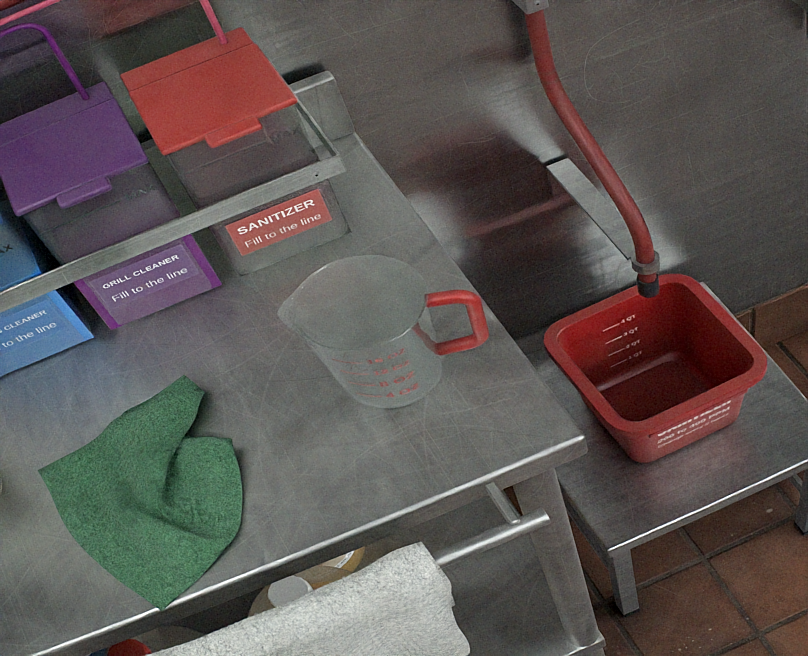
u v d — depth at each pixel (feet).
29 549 3.438
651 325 5.395
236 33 3.583
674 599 6.015
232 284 3.884
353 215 3.965
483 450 3.385
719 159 5.224
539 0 3.941
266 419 3.565
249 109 3.357
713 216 5.557
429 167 4.587
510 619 5.268
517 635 5.218
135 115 3.858
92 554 3.373
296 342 3.708
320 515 3.352
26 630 3.284
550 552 4.127
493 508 5.601
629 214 4.290
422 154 4.516
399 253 3.841
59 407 3.719
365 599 3.224
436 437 3.435
